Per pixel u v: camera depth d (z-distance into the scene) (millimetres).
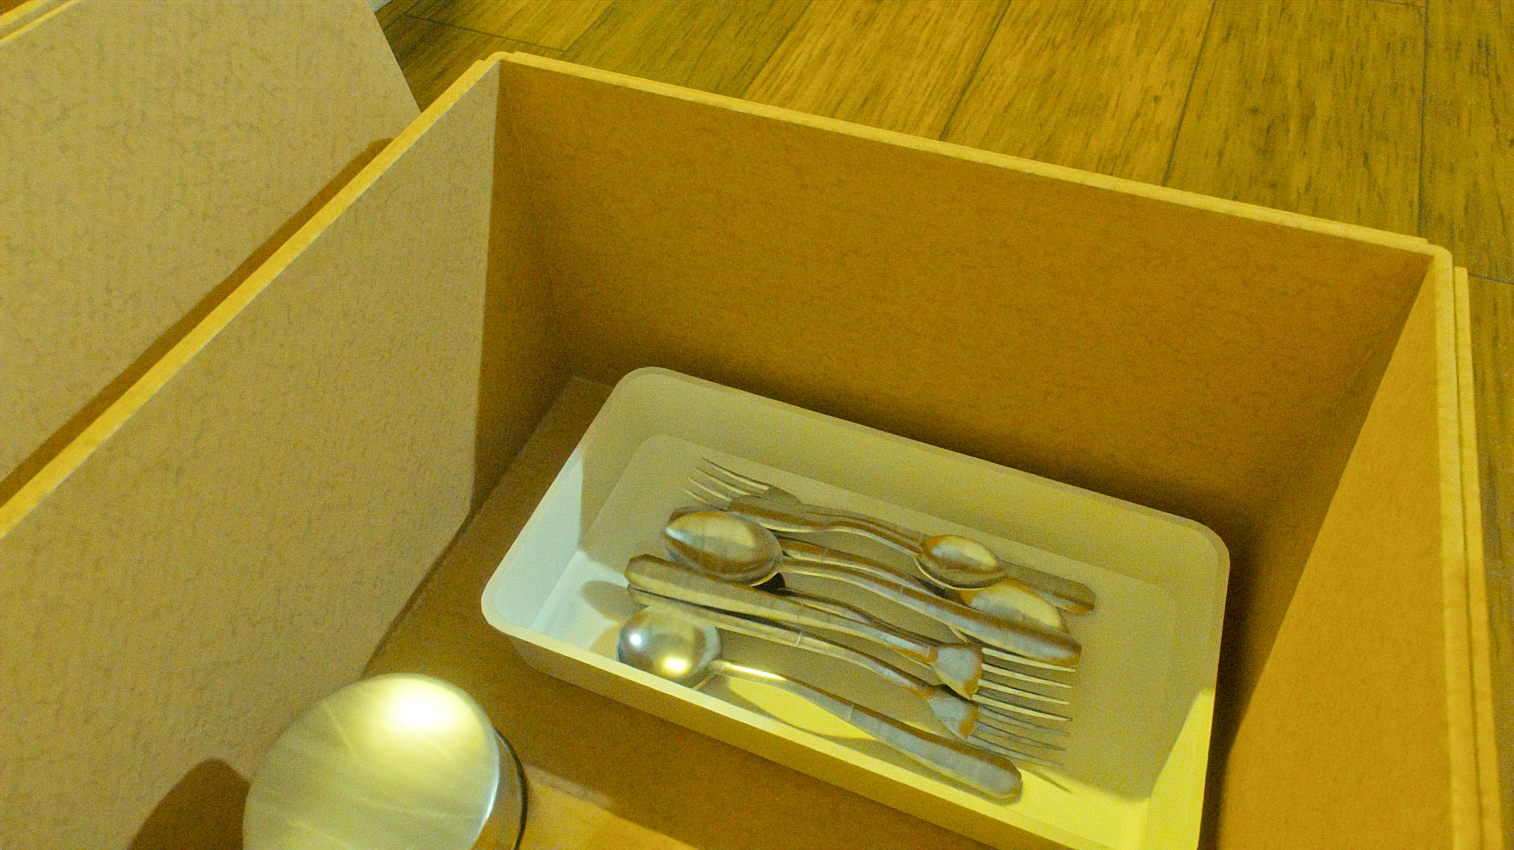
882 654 453
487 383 483
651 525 500
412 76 778
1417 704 250
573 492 469
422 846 307
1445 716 235
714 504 501
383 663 459
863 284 435
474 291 451
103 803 333
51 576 290
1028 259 393
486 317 466
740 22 821
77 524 293
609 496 506
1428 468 286
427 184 398
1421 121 715
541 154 452
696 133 410
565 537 472
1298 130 712
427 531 470
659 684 396
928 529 495
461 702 336
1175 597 461
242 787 397
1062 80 758
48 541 286
